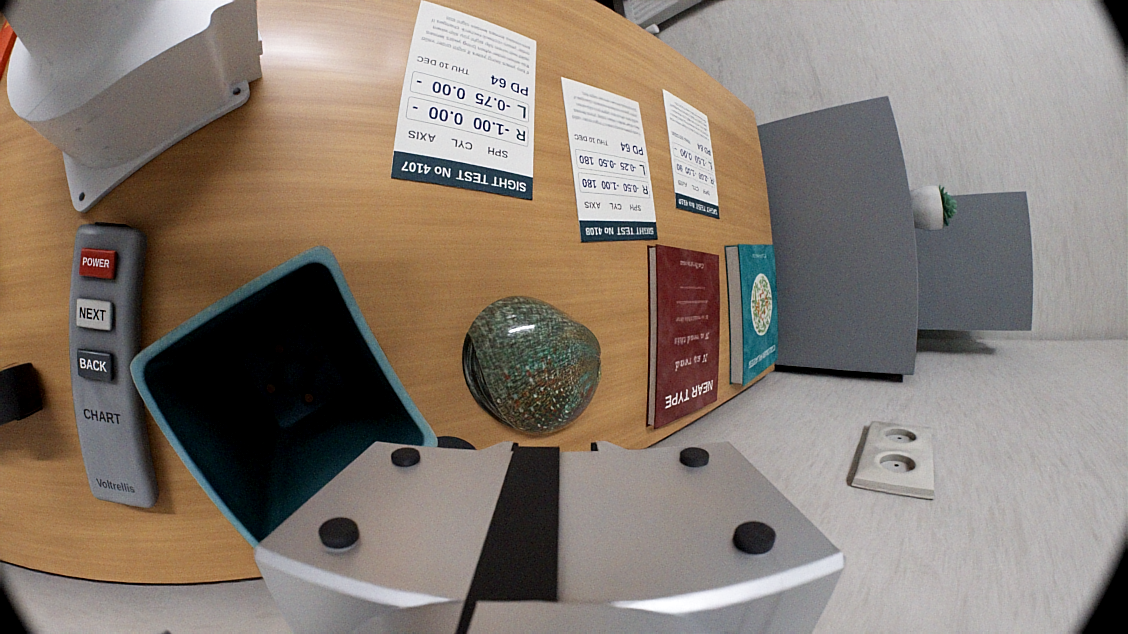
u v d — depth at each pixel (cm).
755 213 52.4
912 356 40.0
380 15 18.5
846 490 22.3
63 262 7.0
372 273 19.5
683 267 36.3
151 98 7.8
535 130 26.5
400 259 20.6
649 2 120.3
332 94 17.4
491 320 22.9
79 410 6.8
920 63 54.8
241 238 14.8
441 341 22.2
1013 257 32.9
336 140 17.8
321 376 17.2
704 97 43.9
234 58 11.2
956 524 12.1
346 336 15.2
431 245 21.8
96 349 8.0
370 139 19.1
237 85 13.2
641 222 33.8
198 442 8.3
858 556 14.7
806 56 84.8
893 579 11.3
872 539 15.6
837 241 50.5
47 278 6.1
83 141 5.6
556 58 27.9
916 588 9.6
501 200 24.8
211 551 11.8
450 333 22.5
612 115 31.7
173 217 12.1
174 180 11.9
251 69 13.1
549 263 27.3
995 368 33.4
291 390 16.0
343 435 15.2
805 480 25.8
